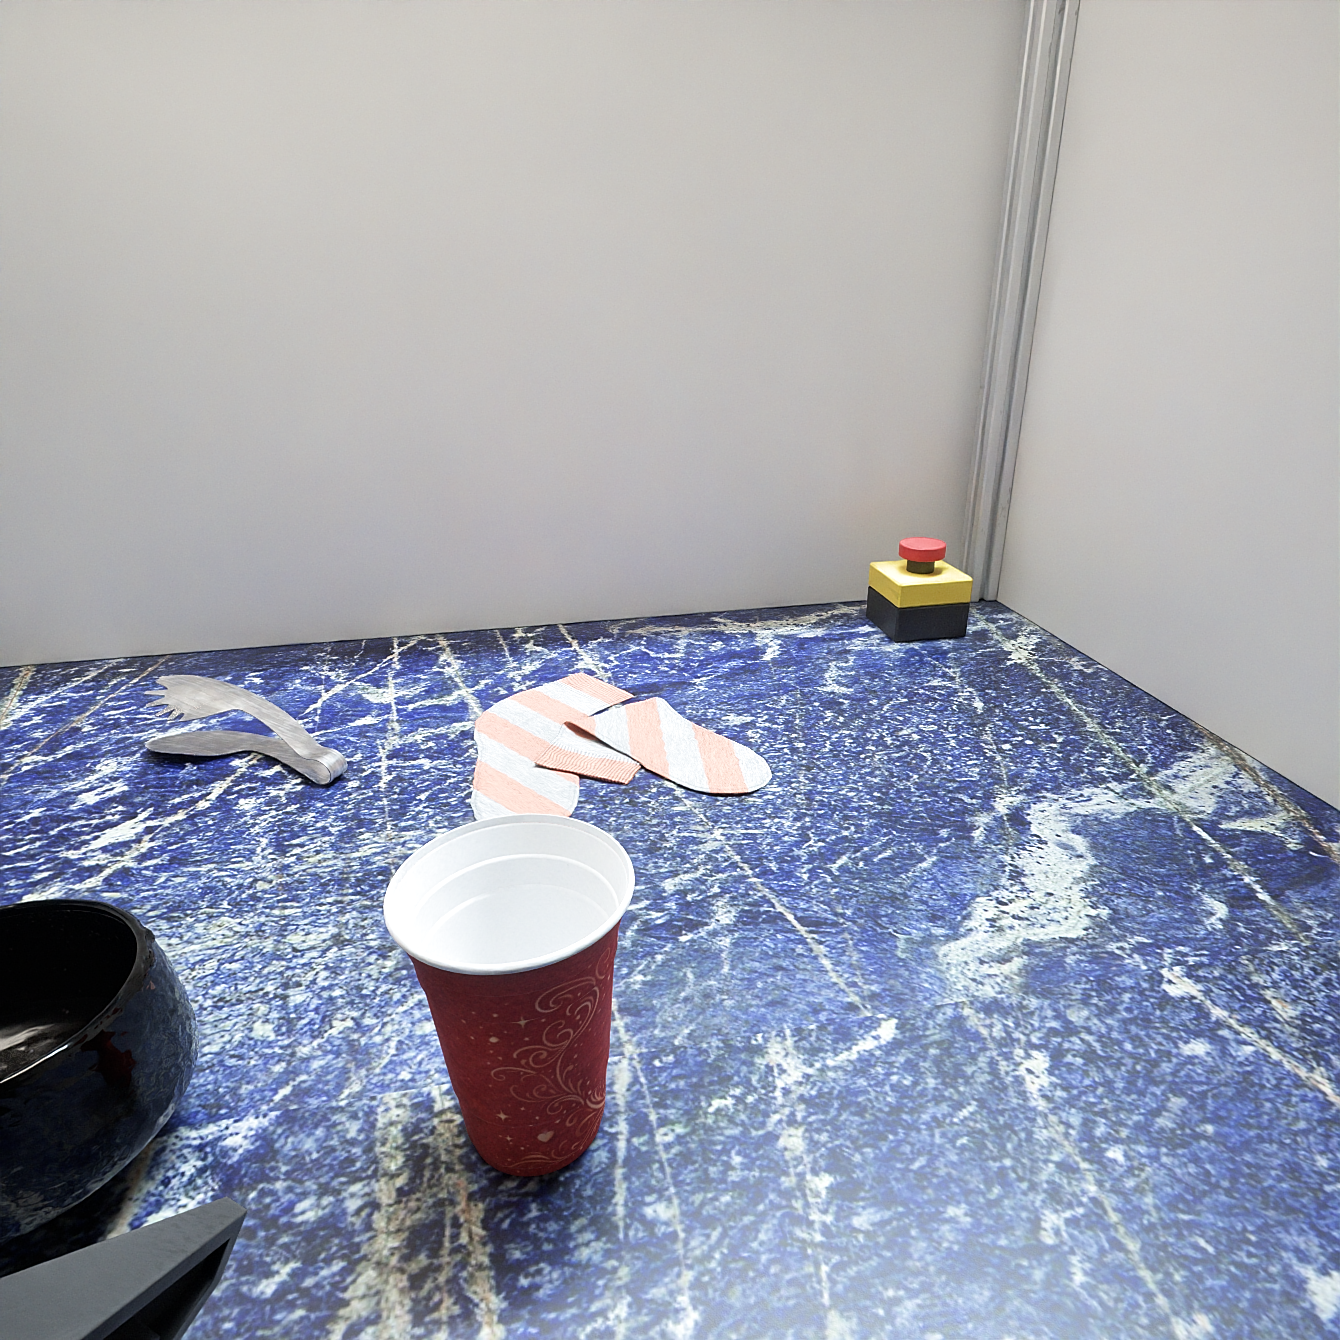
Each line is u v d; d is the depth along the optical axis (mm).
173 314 664
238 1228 141
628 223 697
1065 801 526
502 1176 307
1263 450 542
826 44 674
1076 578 736
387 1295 271
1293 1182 301
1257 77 523
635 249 706
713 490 796
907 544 763
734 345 749
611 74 656
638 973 398
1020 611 824
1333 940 412
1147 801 525
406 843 495
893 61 687
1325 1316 262
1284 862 468
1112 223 656
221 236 650
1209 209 566
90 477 697
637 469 775
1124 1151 313
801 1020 371
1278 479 533
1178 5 576
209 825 515
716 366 753
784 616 830
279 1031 370
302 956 411
